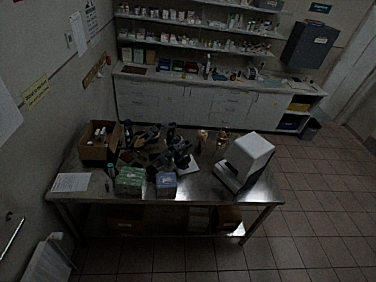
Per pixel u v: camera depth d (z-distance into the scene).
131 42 2.749
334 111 4.101
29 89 1.032
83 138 1.431
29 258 1.116
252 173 1.284
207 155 1.631
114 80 2.592
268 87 2.801
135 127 1.774
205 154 1.636
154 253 1.840
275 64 3.080
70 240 1.632
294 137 3.517
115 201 1.254
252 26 2.517
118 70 2.578
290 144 3.350
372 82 3.419
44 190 1.221
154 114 2.995
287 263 1.930
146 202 1.283
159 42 2.534
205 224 1.800
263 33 2.552
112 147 1.432
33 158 1.098
